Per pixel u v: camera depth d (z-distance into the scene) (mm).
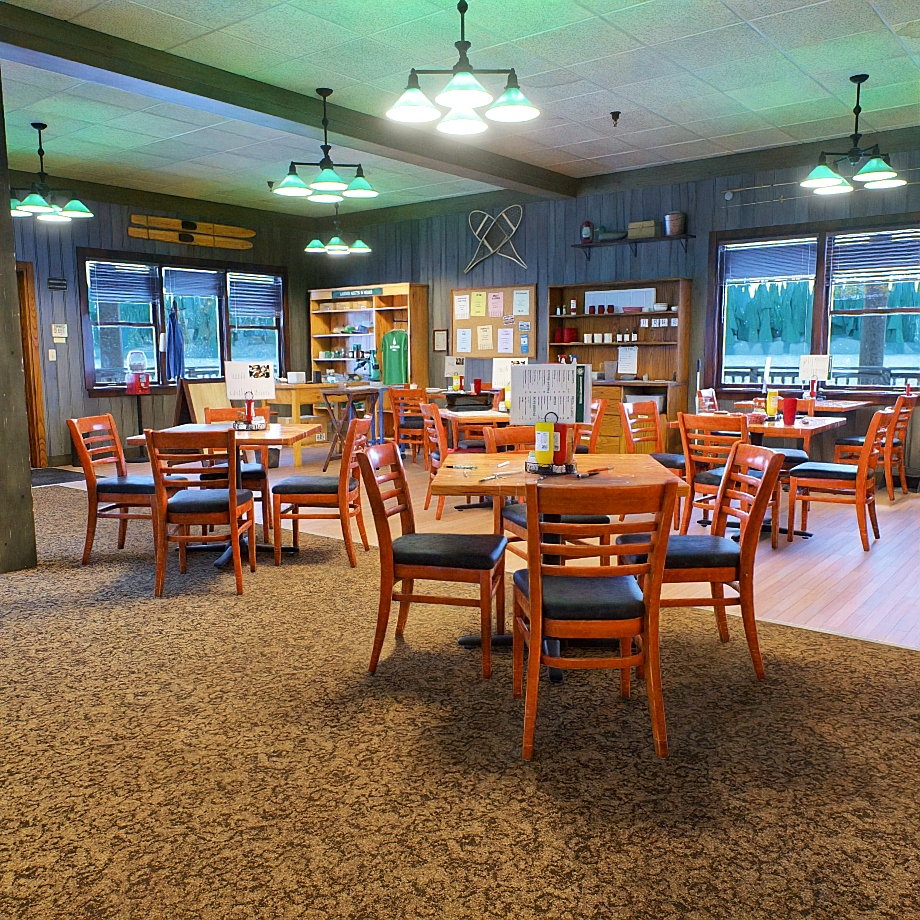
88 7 4545
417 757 2531
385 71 5593
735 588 3294
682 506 6572
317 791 2339
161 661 3332
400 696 2979
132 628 3734
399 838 2112
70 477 8275
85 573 4672
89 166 8394
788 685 3059
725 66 5542
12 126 6931
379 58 5347
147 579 4539
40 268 8807
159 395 10001
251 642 3543
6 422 4640
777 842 2087
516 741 2631
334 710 2866
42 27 4631
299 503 4751
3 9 4470
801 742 2616
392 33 4929
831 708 2862
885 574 4561
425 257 10516
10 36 4512
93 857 2042
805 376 7603
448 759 2518
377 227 10965
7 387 4630
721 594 3455
